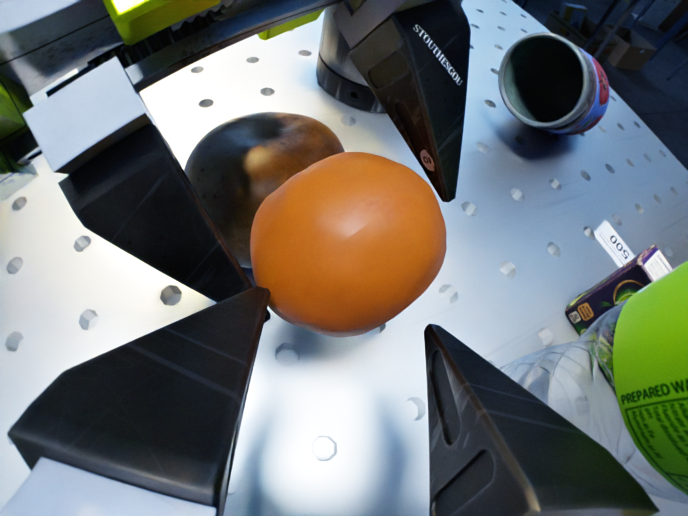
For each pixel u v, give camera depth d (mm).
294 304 98
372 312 97
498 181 272
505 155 290
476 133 297
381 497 157
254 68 300
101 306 182
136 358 52
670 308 70
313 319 99
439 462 71
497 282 226
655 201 306
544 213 264
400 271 93
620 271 177
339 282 90
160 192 79
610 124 362
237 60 303
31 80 73
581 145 323
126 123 65
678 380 63
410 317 206
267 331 191
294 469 159
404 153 270
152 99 266
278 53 316
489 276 228
